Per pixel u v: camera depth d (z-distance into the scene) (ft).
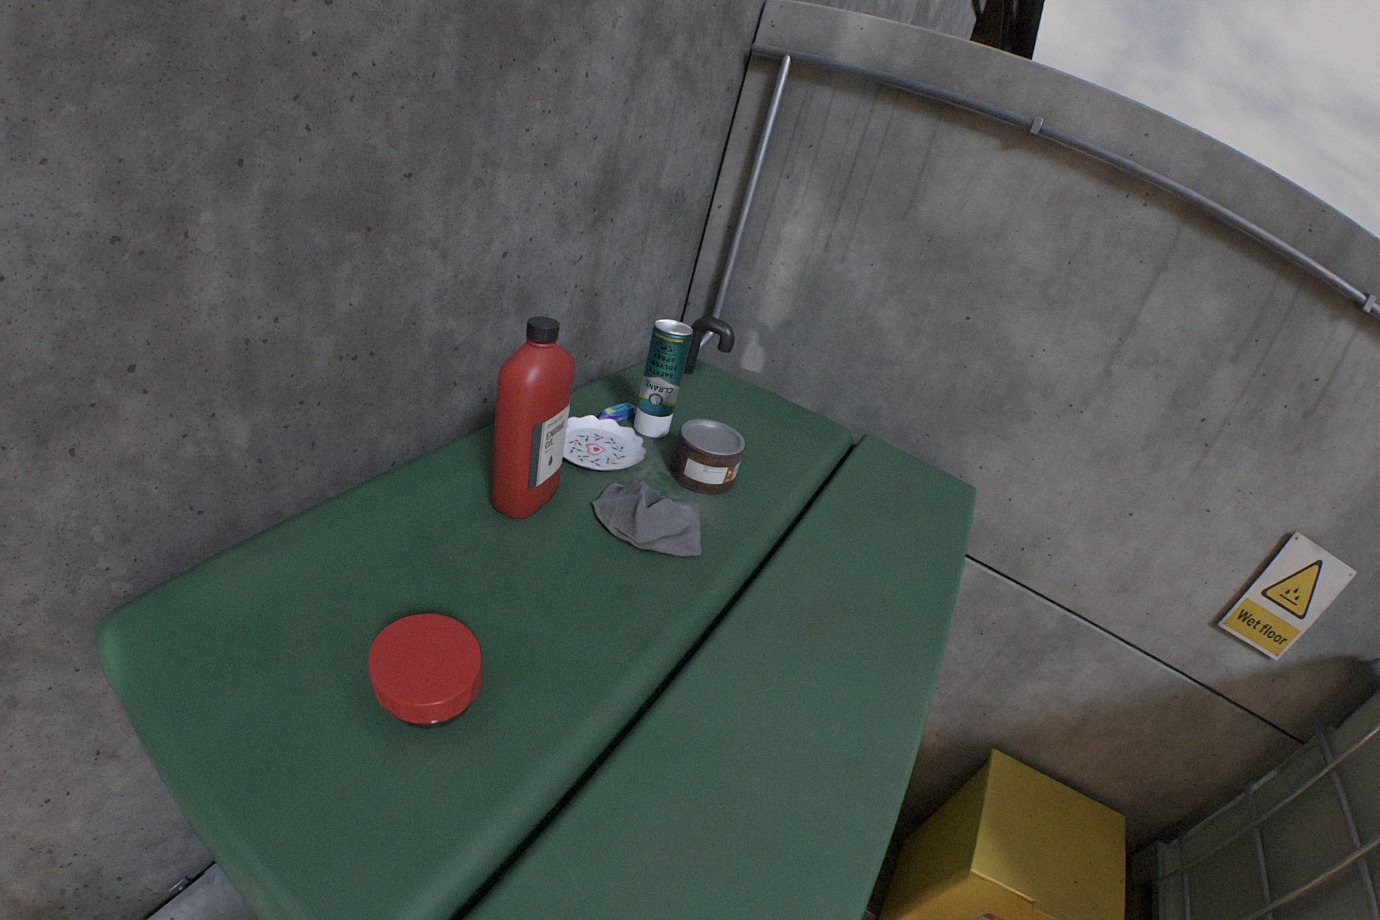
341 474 2.309
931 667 2.121
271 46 1.207
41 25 0.645
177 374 1.466
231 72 1.154
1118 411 3.078
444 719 1.416
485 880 1.214
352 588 1.778
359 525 2.022
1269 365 2.449
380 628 1.686
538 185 2.507
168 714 1.200
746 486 2.896
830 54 3.088
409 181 1.914
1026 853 3.547
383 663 1.408
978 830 3.693
